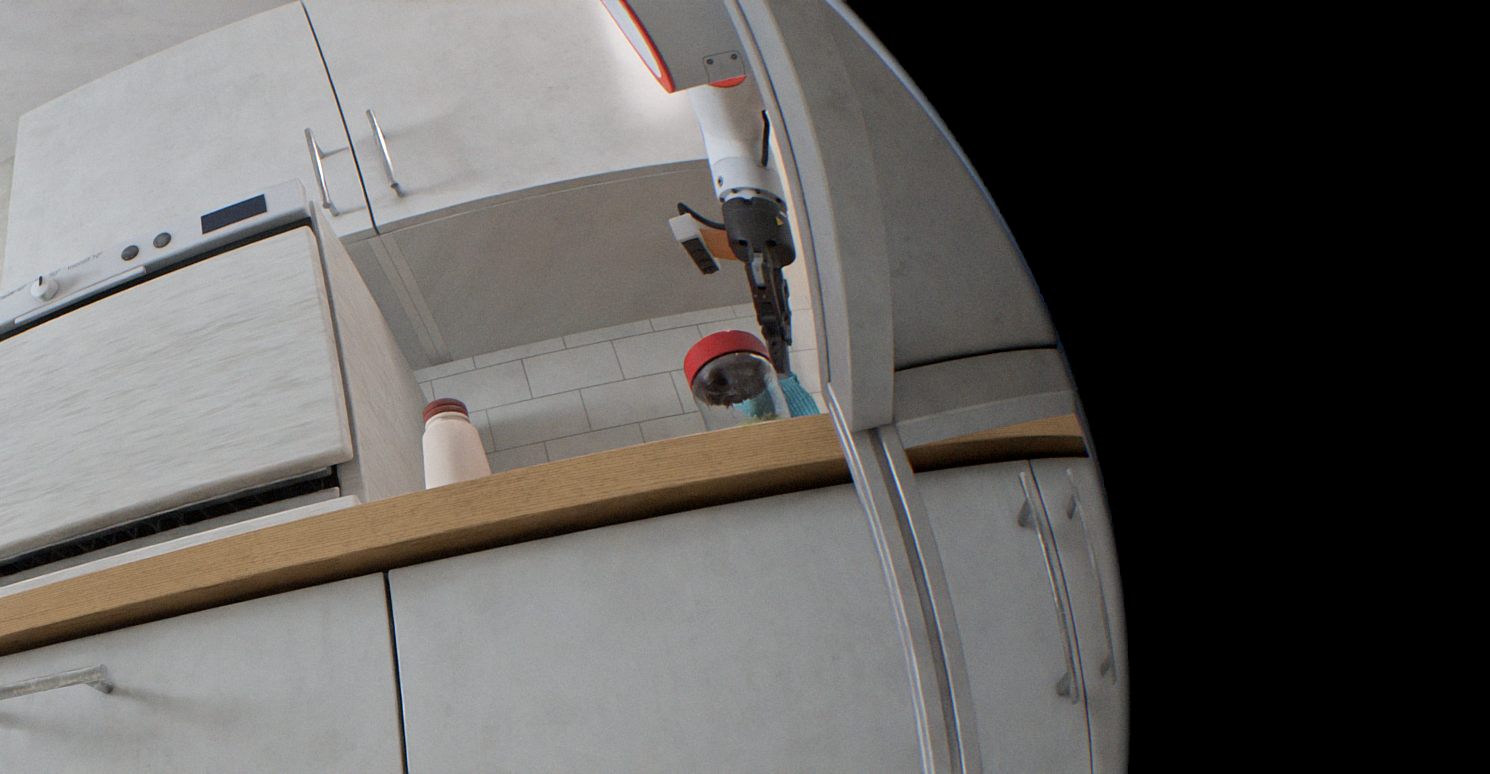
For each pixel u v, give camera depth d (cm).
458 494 61.3
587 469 56.2
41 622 78.9
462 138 99.1
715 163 57.7
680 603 52.8
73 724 77.3
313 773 64.9
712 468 51.0
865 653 44.3
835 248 25.1
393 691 63.1
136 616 76.8
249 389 80.5
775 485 50.1
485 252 105.2
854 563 45.6
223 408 81.6
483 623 60.5
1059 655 32.1
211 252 89.2
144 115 133.1
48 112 148.0
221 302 84.8
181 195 123.0
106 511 86.0
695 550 52.8
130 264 93.0
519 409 121.8
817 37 13.9
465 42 101.9
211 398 82.6
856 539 45.6
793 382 57.6
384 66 108.8
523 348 123.1
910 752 41.0
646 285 105.2
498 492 59.6
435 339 124.6
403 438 97.6
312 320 78.6
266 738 67.5
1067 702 31.0
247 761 67.9
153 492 83.5
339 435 74.4
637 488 54.0
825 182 21.6
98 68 179.1
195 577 71.6
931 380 33.1
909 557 35.0
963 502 39.8
